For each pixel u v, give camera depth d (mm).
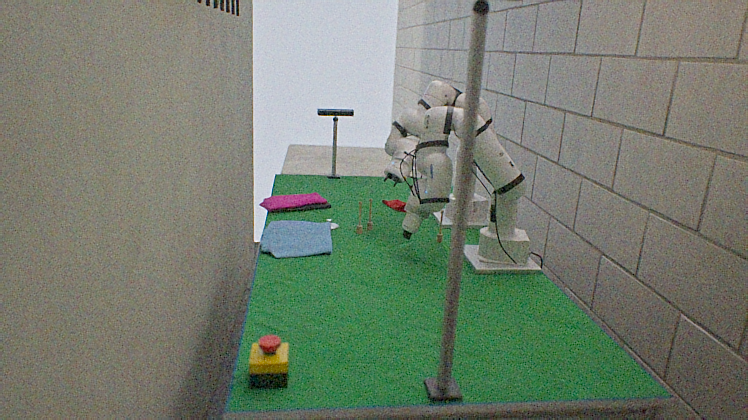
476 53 848
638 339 1729
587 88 2094
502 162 1467
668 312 1587
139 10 1146
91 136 917
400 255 1687
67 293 842
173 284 1482
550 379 1082
